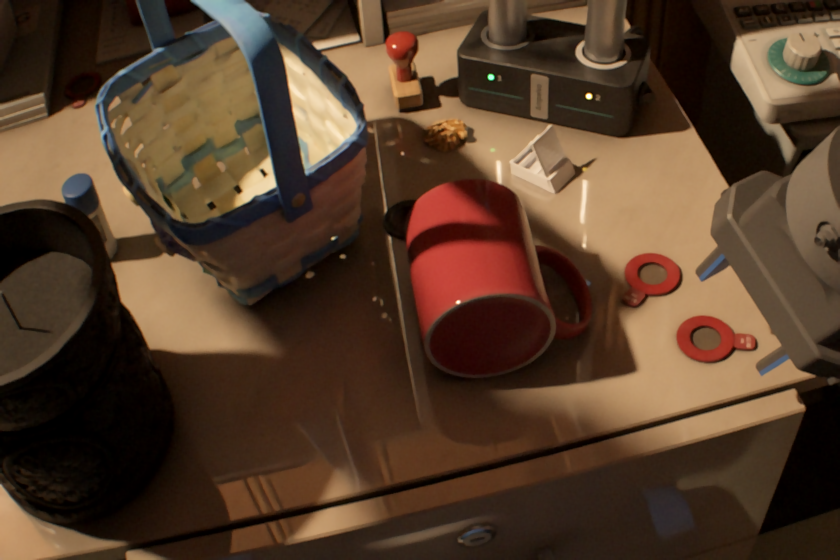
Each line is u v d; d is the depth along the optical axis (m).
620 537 0.693
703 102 1.236
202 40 0.662
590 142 0.789
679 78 1.329
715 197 0.760
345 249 0.699
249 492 0.569
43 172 0.729
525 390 0.635
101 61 0.821
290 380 0.624
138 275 0.668
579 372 0.647
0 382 0.432
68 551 0.524
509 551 0.652
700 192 0.762
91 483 0.517
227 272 0.609
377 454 0.595
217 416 0.600
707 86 1.212
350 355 0.641
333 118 0.656
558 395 0.635
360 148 0.614
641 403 0.636
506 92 0.784
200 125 0.702
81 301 0.514
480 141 0.781
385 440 0.602
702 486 0.677
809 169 0.485
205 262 0.610
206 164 0.724
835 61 1.011
